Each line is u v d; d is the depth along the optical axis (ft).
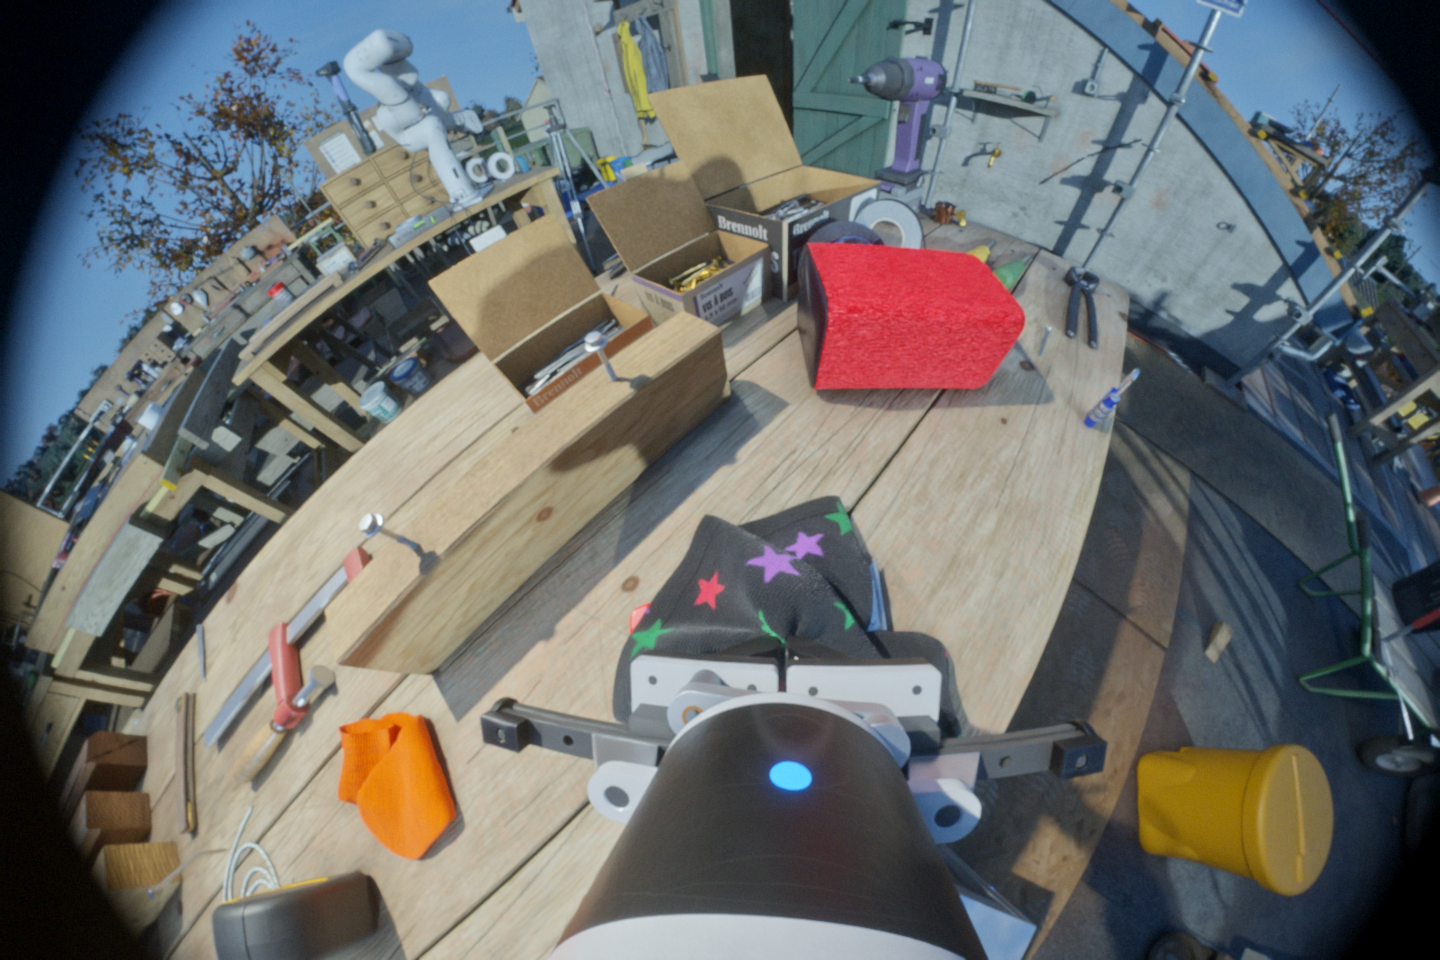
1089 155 4.160
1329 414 1.688
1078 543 0.759
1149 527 3.355
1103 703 2.538
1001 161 5.277
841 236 1.028
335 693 0.670
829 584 0.633
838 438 0.977
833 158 7.252
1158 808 1.783
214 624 0.767
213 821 0.409
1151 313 5.033
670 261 1.227
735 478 0.935
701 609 0.687
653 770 0.215
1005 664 0.646
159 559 2.414
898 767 0.180
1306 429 3.832
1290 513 3.069
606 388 0.778
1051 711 2.600
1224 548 3.073
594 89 10.061
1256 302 3.385
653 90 7.873
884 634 0.664
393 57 1.799
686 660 0.309
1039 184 5.109
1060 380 1.048
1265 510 3.179
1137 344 5.115
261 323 2.996
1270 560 2.846
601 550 0.856
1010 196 5.645
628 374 0.796
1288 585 2.619
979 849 2.122
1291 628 2.356
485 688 0.692
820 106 6.396
